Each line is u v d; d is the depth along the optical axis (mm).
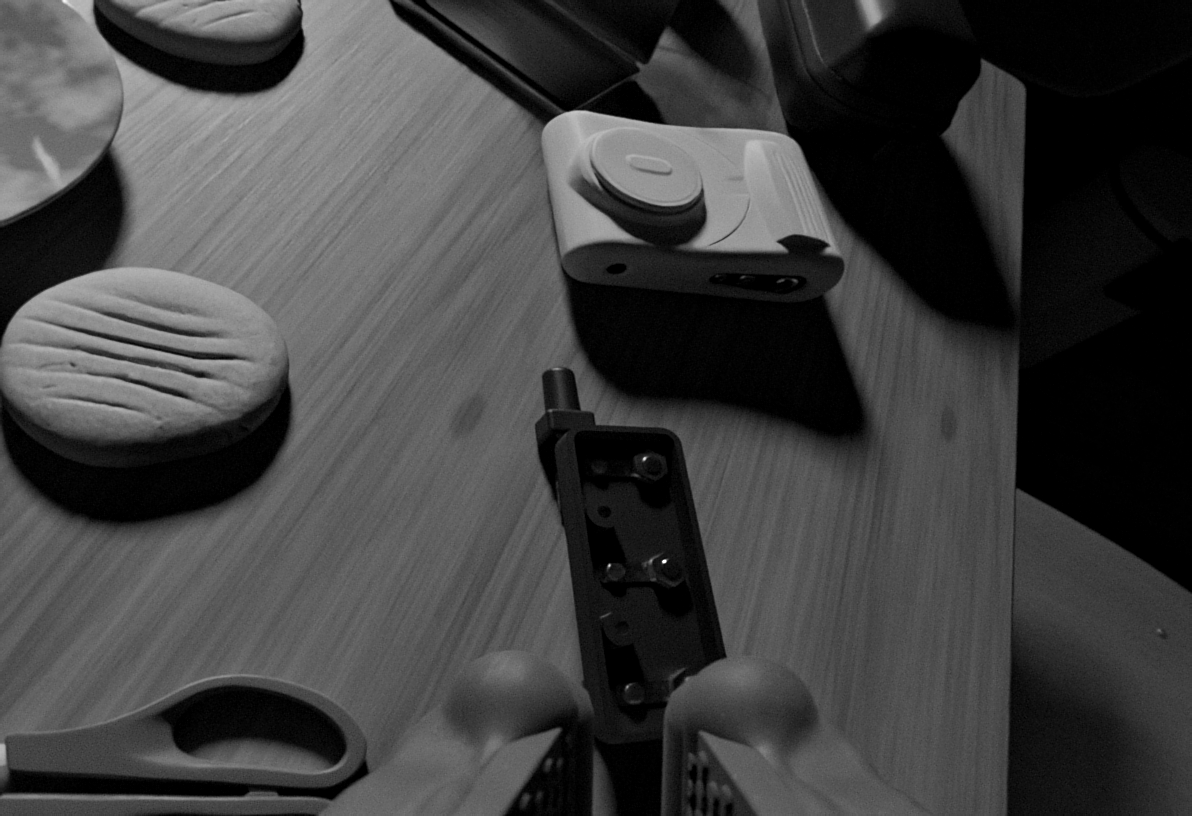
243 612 209
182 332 228
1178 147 1645
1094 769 631
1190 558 1493
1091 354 1712
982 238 426
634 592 223
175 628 202
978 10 1296
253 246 265
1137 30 1284
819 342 340
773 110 416
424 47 344
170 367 221
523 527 249
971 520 319
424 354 267
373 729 206
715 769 101
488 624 230
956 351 370
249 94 296
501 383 273
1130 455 1584
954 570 303
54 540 202
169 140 274
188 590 207
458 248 295
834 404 325
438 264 288
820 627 269
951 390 355
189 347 225
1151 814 629
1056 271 1361
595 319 302
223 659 202
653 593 225
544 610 238
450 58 346
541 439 259
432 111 326
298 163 289
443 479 248
